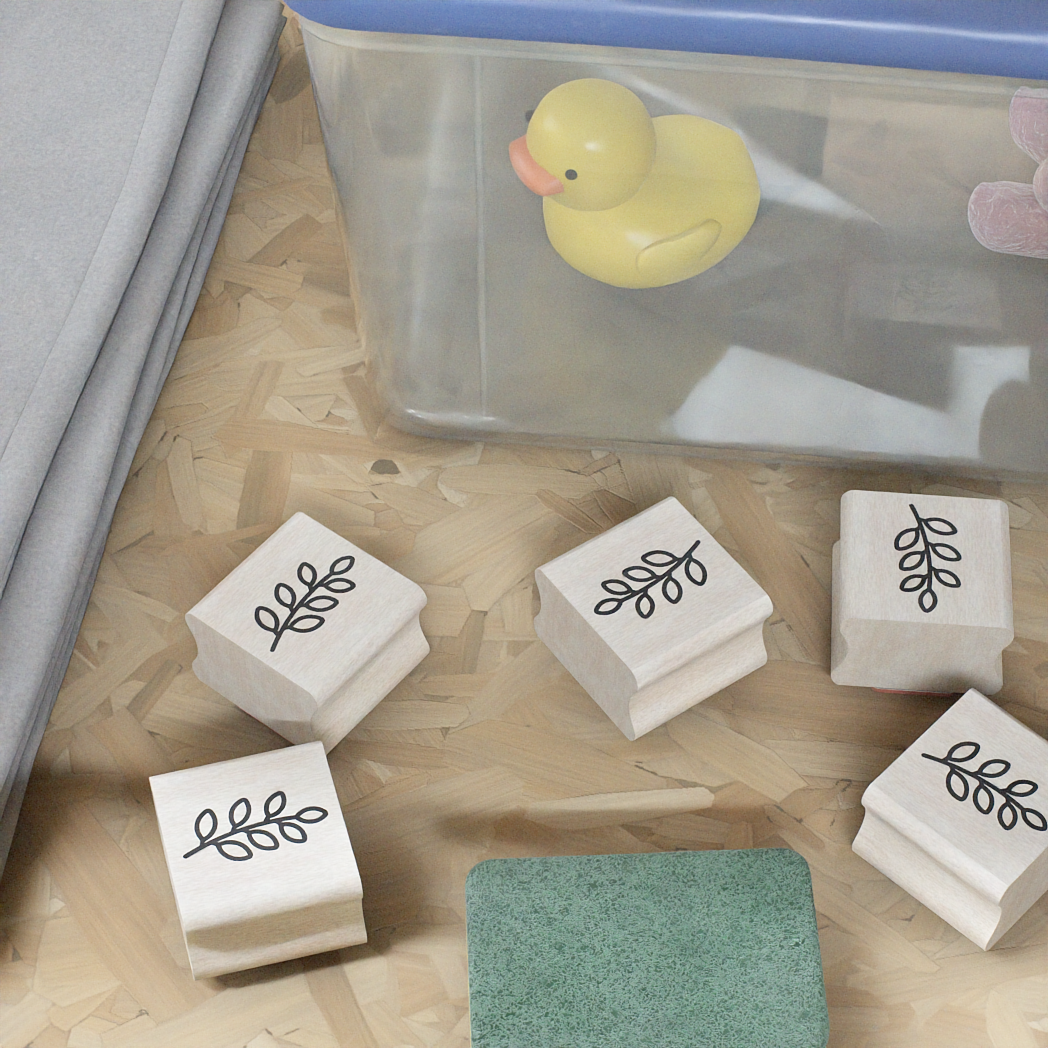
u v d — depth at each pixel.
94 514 0.795
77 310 0.840
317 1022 0.715
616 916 0.701
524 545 0.825
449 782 0.767
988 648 0.761
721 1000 0.684
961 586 0.763
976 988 0.722
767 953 0.693
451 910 0.739
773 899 0.704
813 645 0.800
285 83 0.968
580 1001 0.684
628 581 0.764
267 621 0.754
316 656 0.746
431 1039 0.712
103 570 0.818
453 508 0.835
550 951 0.694
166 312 0.861
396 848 0.752
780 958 0.692
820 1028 0.678
